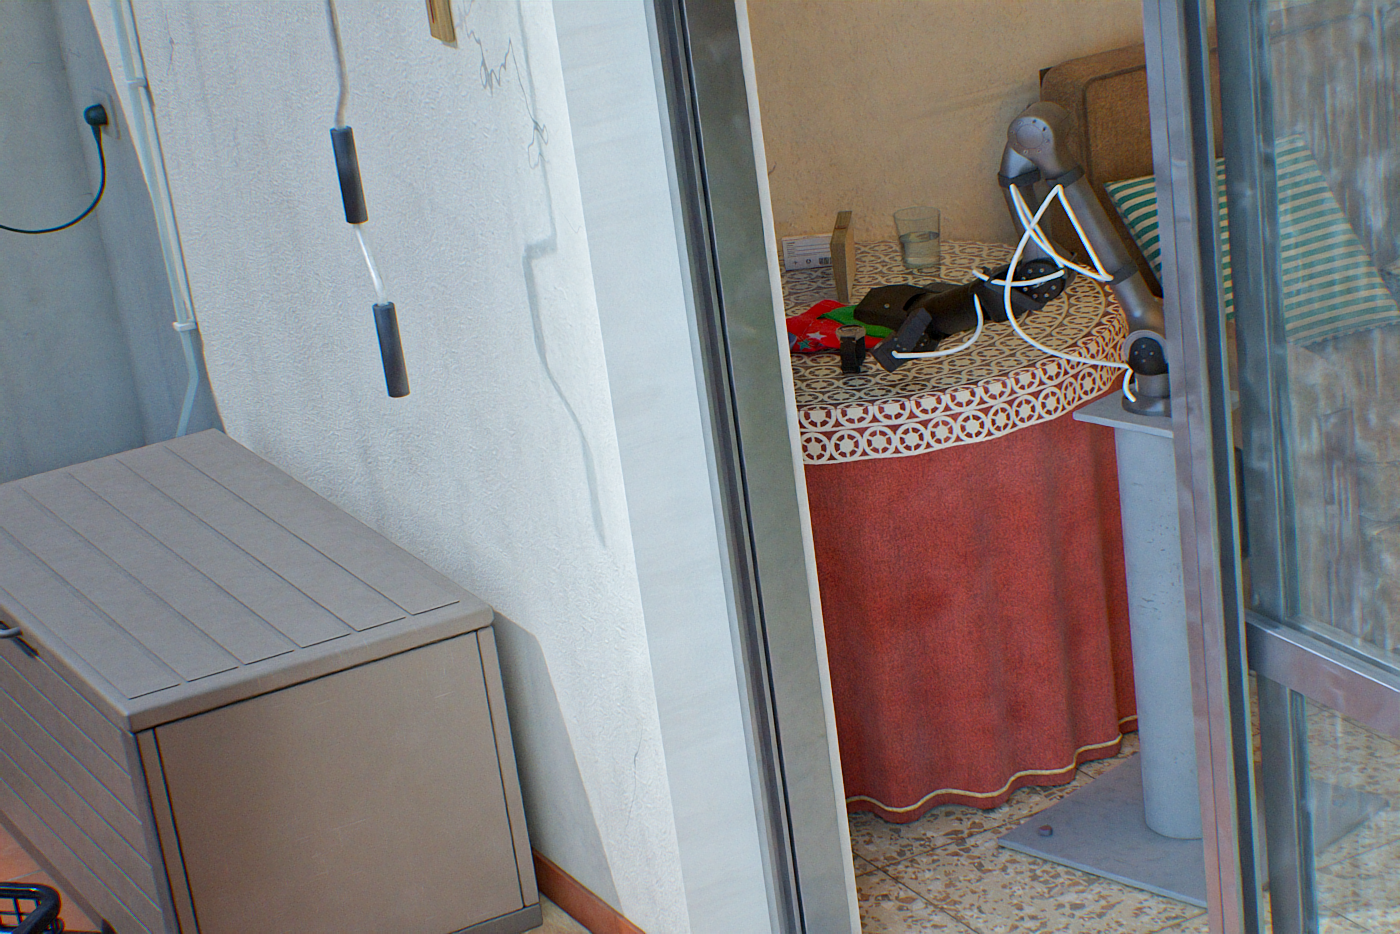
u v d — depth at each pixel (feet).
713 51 12.633
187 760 13.945
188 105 16.372
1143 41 18.254
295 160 15.287
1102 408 14.509
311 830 14.357
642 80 12.633
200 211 16.735
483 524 14.667
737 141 12.813
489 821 14.802
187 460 16.607
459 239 13.859
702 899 14.034
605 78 12.551
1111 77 17.449
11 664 15.397
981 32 17.703
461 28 13.144
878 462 14.972
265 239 16.003
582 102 12.535
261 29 15.130
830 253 16.813
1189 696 14.875
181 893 14.135
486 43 12.978
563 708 14.528
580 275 12.898
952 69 17.686
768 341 13.180
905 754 15.559
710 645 13.634
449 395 14.529
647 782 13.952
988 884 15.069
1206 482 10.214
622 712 13.947
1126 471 14.525
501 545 14.556
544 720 14.778
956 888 15.064
